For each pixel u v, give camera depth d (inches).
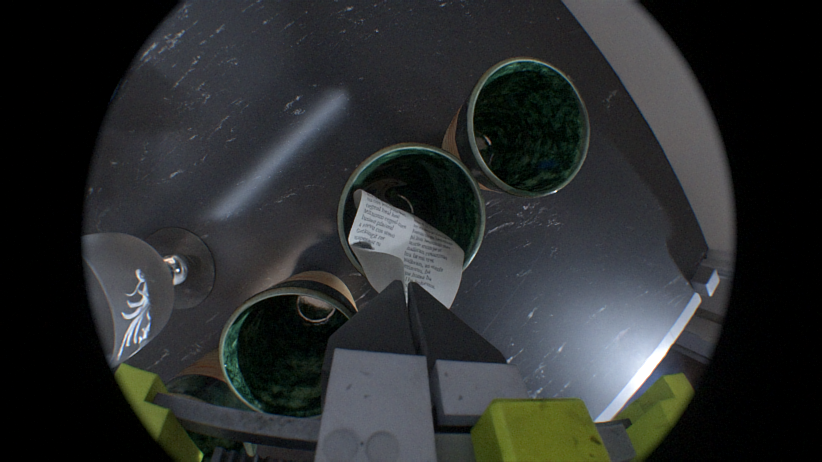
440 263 6.25
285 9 8.56
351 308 6.34
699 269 12.86
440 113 9.84
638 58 9.53
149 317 5.54
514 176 8.50
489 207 10.53
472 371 2.75
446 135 8.40
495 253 10.77
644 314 12.54
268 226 9.27
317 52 8.92
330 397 2.23
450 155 6.03
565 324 11.71
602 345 12.24
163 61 8.02
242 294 9.34
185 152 8.54
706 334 27.87
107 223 8.23
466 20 9.63
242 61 8.54
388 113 9.54
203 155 8.66
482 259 10.70
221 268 9.13
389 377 2.50
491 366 2.84
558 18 10.22
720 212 10.93
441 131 9.92
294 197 9.31
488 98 7.82
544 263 11.19
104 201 8.13
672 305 12.89
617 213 11.59
